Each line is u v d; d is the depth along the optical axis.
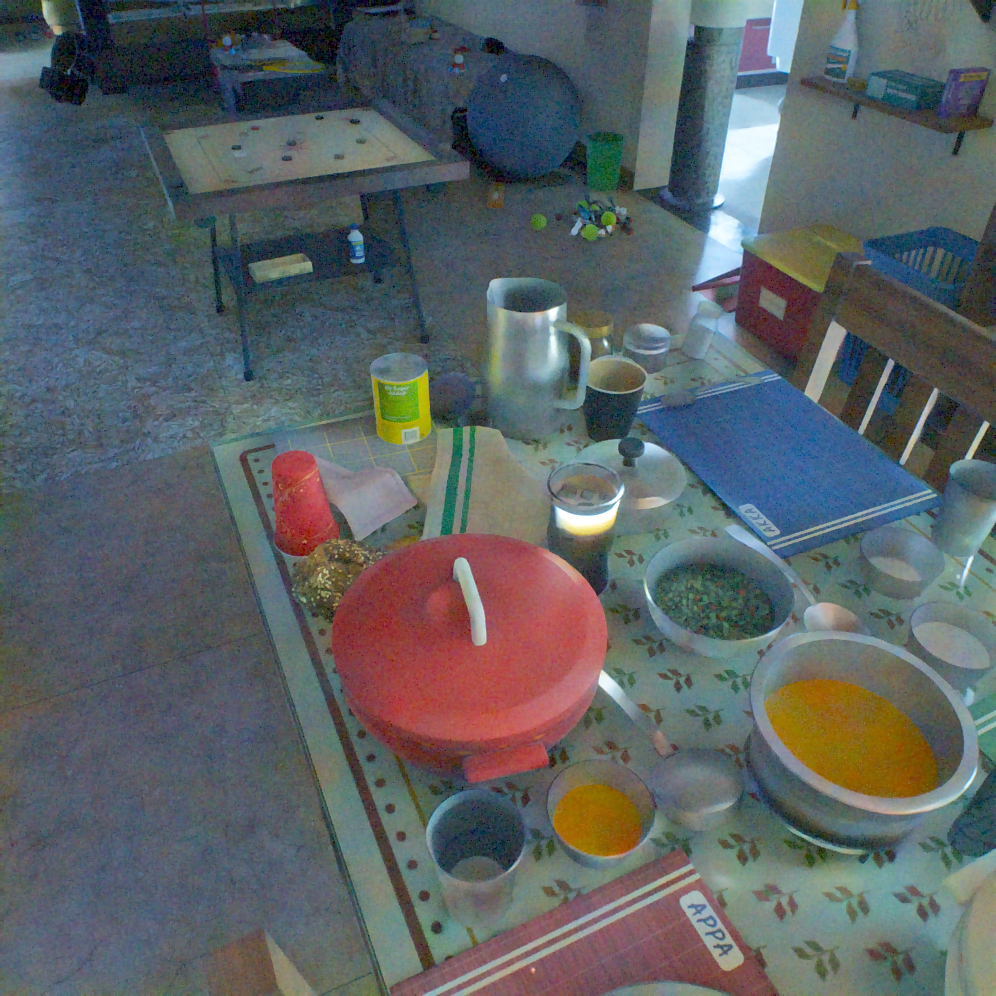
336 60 5.592
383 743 0.710
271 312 3.117
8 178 4.333
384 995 0.615
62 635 1.881
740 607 0.867
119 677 1.789
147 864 1.466
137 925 1.383
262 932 0.467
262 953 0.458
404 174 2.393
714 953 0.628
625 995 0.594
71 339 2.961
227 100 4.706
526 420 1.130
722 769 0.733
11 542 2.124
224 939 1.367
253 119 2.870
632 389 1.145
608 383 1.158
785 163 3.153
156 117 5.219
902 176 2.693
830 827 0.661
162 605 1.954
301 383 2.723
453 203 4.002
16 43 7.128
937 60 2.468
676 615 0.861
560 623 0.740
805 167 3.066
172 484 2.310
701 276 3.360
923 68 2.518
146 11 5.723
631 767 0.764
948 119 2.356
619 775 0.717
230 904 1.412
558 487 0.872
